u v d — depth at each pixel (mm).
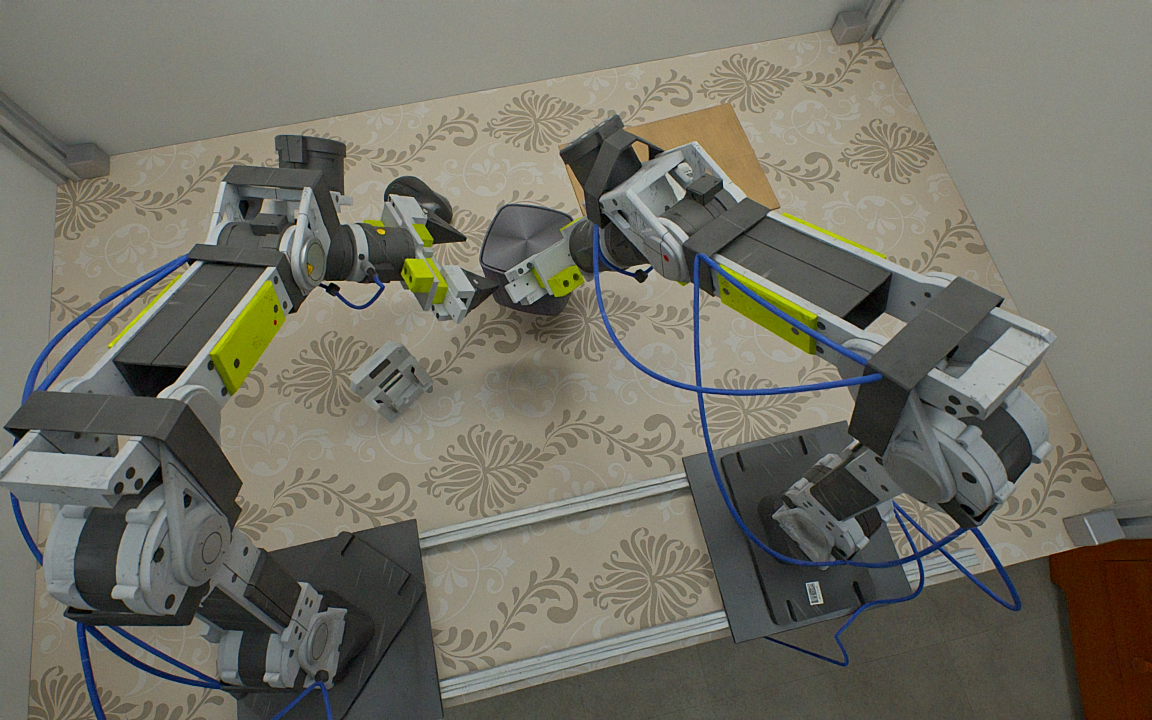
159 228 895
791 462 752
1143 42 631
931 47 915
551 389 818
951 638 1469
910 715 1415
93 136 895
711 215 453
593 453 790
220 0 750
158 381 408
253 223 464
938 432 356
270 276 445
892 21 985
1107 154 691
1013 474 358
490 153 941
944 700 1426
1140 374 707
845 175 932
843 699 1425
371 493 772
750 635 697
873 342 344
